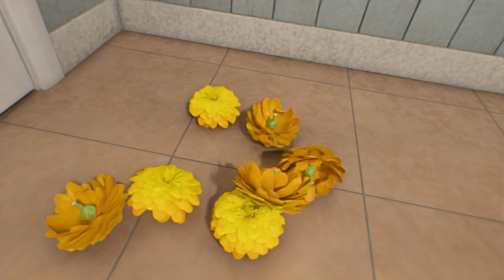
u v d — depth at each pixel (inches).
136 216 15.29
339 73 28.14
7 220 14.51
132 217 15.23
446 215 17.09
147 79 24.54
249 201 14.70
